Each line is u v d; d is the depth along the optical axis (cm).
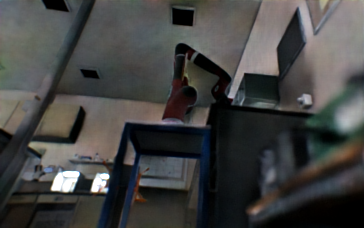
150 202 417.7
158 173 441.3
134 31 351.0
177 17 319.0
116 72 437.7
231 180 108.4
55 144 458.5
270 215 77.7
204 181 118.0
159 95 493.6
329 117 56.5
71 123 447.8
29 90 510.6
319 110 60.5
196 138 145.2
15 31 371.2
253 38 316.5
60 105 464.9
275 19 237.2
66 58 206.2
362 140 39.4
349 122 49.5
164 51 381.5
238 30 335.0
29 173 426.2
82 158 439.2
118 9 321.0
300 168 71.9
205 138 129.2
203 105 514.9
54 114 454.9
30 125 172.2
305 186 57.6
